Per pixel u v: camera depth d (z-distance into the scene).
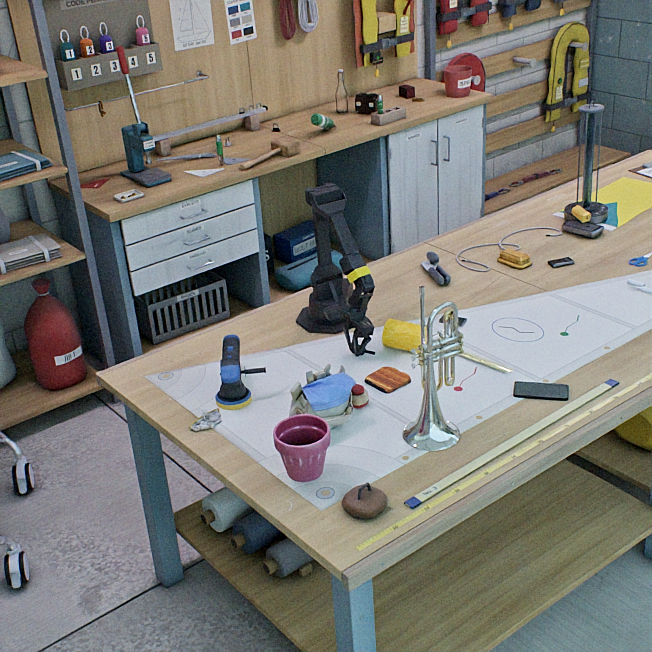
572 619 3.089
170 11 4.446
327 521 2.318
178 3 4.457
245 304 4.801
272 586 2.980
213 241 4.345
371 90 5.334
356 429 2.640
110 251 4.115
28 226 4.285
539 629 3.060
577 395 2.721
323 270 3.102
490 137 6.043
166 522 3.209
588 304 3.178
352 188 5.091
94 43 4.269
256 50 4.794
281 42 4.868
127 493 3.778
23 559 3.347
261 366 2.962
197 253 4.313
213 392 2.849
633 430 3.436
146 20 4.381
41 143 4.281
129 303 4.205
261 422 2.698
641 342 2.950
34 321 4.110
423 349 2.480
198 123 4.729
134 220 4.061
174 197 4.128
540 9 5.927
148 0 4.365
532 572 2.968
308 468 2.419
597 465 3.440
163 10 4.424
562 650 2.985
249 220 4.429
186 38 4.539
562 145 6.553
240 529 3.079
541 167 6.261
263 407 2.763
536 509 3.217
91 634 3.159
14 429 4.218
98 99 4.374
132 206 4.033
